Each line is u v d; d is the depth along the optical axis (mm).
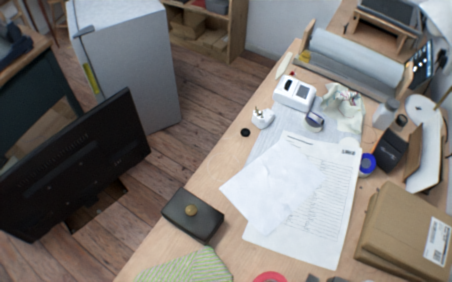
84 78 2090
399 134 682
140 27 1143
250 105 730
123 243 1332
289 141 657
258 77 2109
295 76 806
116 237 1343
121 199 1480
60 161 1091
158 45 1271
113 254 1284
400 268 433
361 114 672
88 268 1223
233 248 505
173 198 526
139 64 1296
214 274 463
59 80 1334
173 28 2230
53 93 1339
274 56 2214
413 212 471
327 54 802
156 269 471
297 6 1777
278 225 532
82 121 1068
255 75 2121
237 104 1932
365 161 623
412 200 488
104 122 1174
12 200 967
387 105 630
